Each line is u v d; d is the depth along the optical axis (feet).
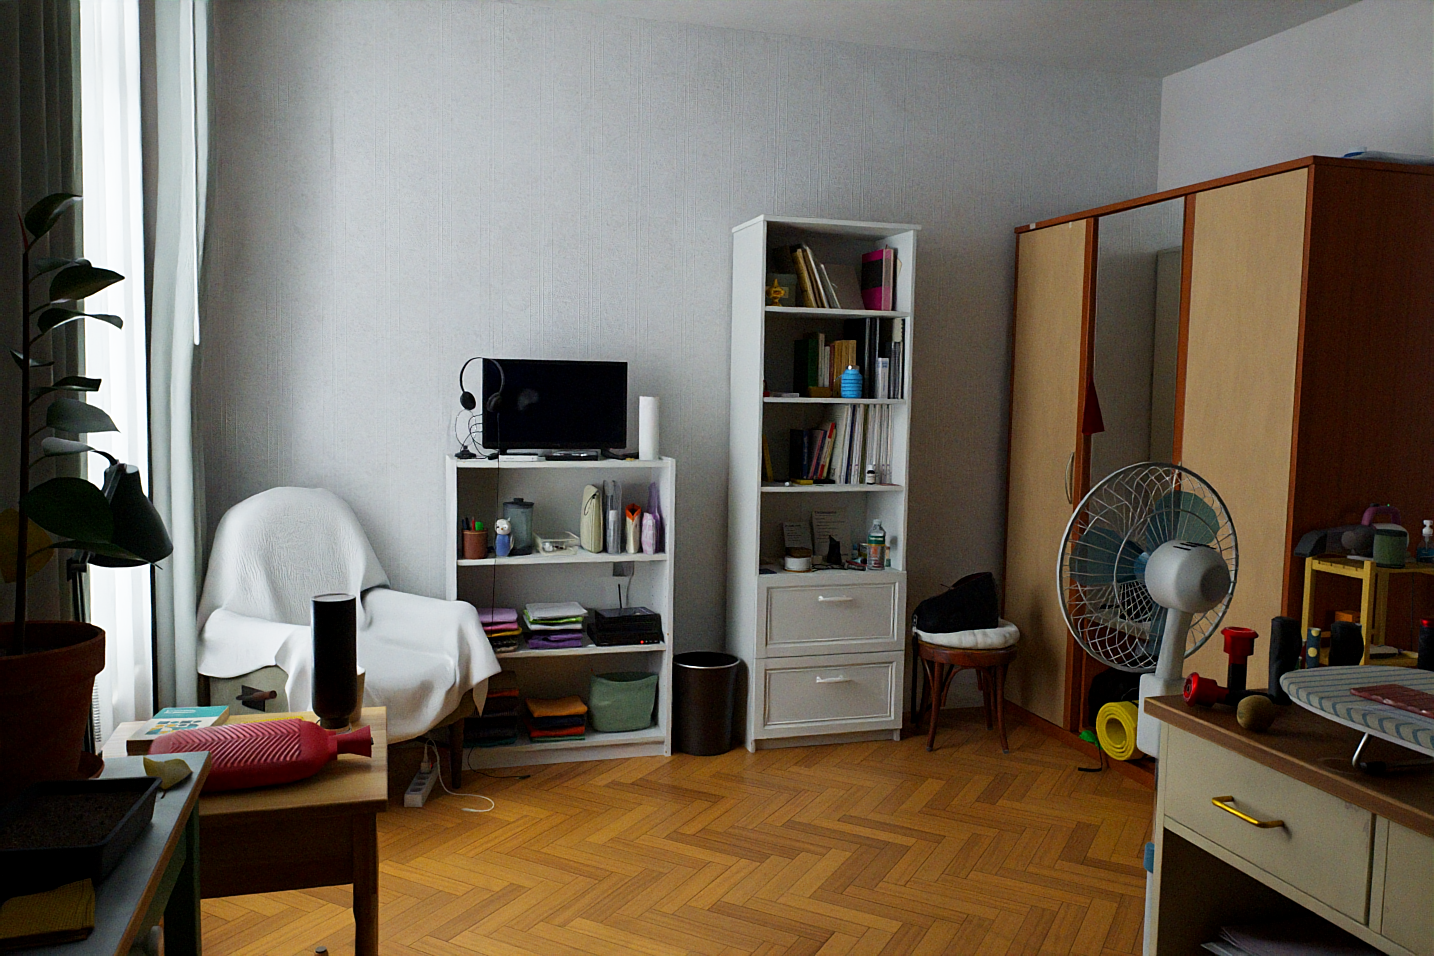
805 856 10.109
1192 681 5.258
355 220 12.315
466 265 12.695
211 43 10.585
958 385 14.606
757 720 12.879
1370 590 9.433
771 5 12.517
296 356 12.259
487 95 12.603
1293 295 10.058
